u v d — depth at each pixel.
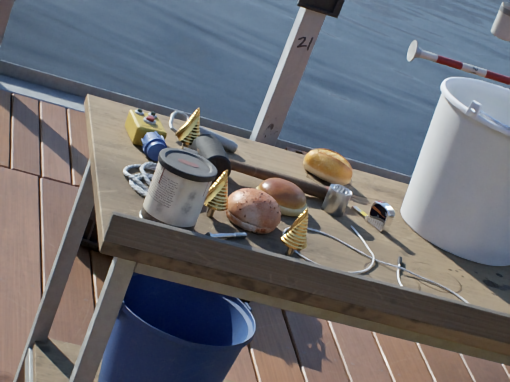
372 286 2.462
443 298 2.502
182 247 2.376
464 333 2.532
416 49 5.165
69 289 3.896
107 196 2.513
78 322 3.752
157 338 2.754
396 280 2.632
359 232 2.780
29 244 4.049
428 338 2.577
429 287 2.657
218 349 2.767
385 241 2.785
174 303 3.018
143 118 2.795
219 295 2.996
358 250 2.685
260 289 2.432
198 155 2.497
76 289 3.910
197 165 2.459
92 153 2.680
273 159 2.975
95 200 2.519
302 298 2.452
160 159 2.430
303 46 5.166
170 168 2.411
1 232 4.054
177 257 2.383
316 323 4.246
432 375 4.213
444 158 2.814
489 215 2.803
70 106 5.114
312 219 2.754
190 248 2.379
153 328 2.741
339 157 2.974
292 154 3.043
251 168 2.788
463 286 2.720
